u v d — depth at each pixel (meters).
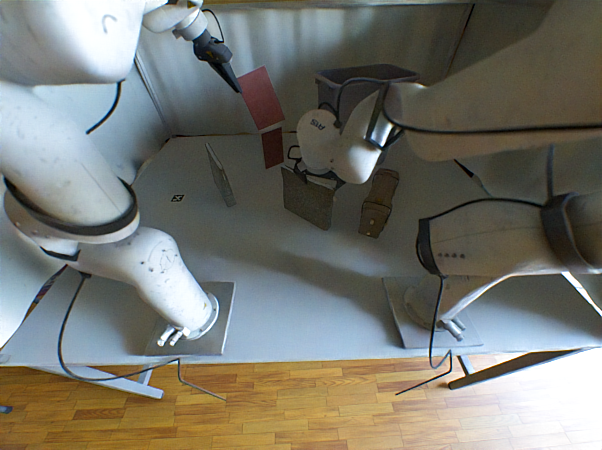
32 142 0.205
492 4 0.819
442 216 0.347
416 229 0.782
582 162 0.610
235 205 0.894
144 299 0.409
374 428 1.014
